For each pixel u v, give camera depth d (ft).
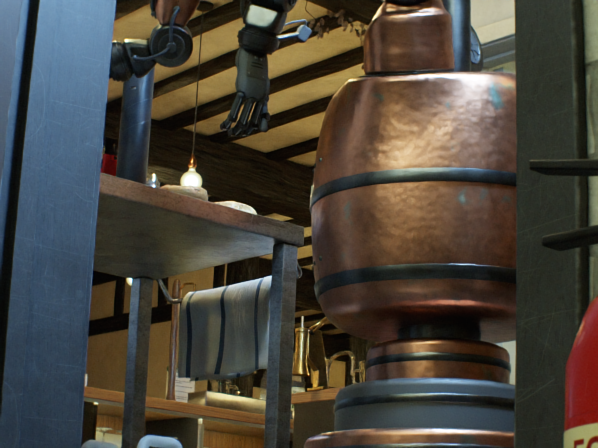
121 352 37.488
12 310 5.964
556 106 3.743
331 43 23.635
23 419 5.959
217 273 35.009
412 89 6.852
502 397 6.642
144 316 9.140
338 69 24.434
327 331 47.863
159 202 7.601
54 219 6.238
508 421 6.635
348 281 6.834
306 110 26.530
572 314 3.564
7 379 5.889
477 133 6.779
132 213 7.709
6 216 6.076
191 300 9.013
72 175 6.340
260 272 38.060
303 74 24.758
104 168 7.776
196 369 8.875
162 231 8.053
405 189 6.751
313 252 7.173
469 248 6.647
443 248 6.655
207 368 8.688
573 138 3.678
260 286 8.558
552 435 3.530
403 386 6.625
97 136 6.466
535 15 3.864
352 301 6.854
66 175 6.319
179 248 8.418
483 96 6.856
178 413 19.644
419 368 6.772
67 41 6.440
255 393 46.293
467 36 7.483
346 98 7.097
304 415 16.630
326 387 16.542
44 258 6.170
